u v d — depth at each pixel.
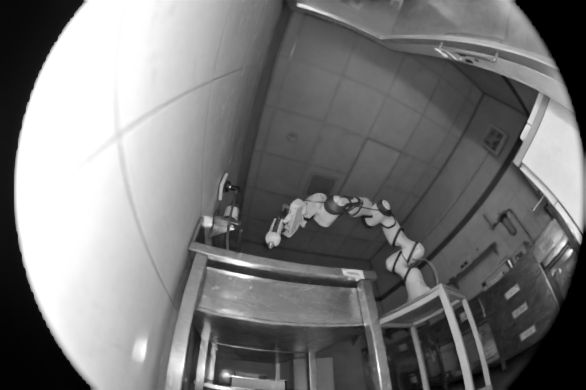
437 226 2.670
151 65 0.158
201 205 0.592
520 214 1.343
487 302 1.118
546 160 0.269
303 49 1.837
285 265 0.569
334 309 0.544
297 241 3.687
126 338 0.166
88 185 0.114
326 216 0.979
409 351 1.766
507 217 1.515
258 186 2.912
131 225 0.204
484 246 1.768
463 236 2.141
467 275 1.891
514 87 1.011
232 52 0.436
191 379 0.559
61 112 0.063
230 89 0.563
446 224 2.502
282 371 2.068
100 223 0.137
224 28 0.313
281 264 0.567
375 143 2.535
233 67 0.502
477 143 2.123
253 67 0.811
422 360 0.771
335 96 2.171
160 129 0.236
